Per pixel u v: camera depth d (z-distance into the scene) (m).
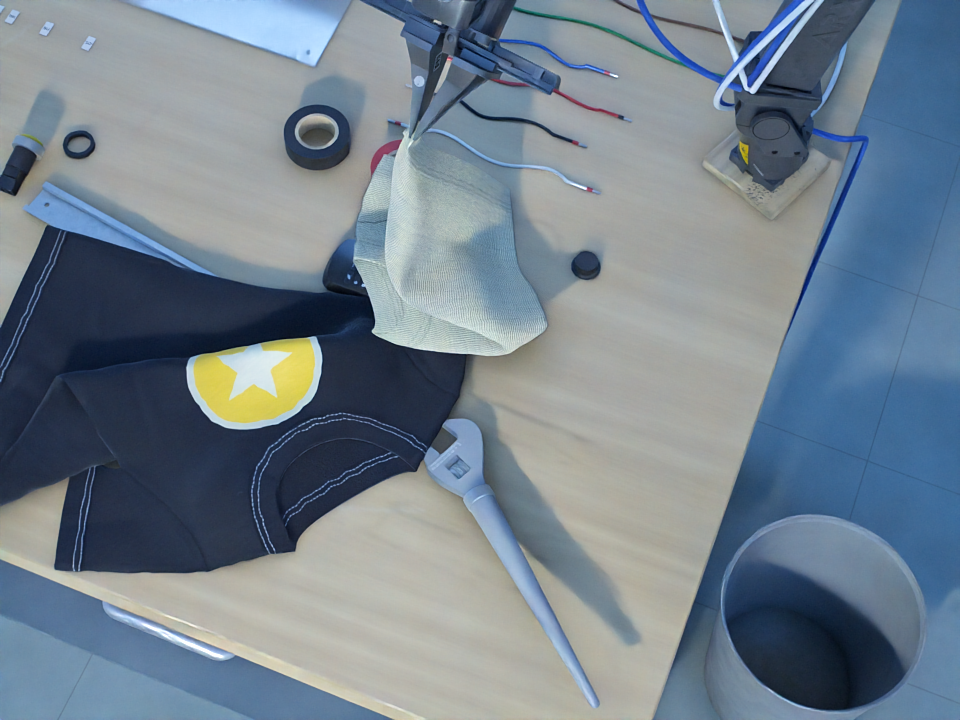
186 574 1.304
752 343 1.422
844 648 2.168
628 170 1.506
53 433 1.343
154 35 1.563
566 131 1.525
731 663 1.938
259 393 1.354
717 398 1.395
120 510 1.323
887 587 2.003
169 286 1.416
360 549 1.319
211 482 1.313
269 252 1.451
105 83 1.534
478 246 1.436
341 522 1.330
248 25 1.573
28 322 1.404
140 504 1.325
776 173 1.468
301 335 1.404
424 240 1.382
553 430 1.376
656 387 1.398
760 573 2.091
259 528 1.302
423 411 1.372
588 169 1.505
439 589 1.305
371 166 1.476
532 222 1.475
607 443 1.371
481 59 1.241
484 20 1.227
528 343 1.415
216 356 1.368
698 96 1.549
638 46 1.576
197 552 1.302
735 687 1.978
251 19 1.576
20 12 1.571
